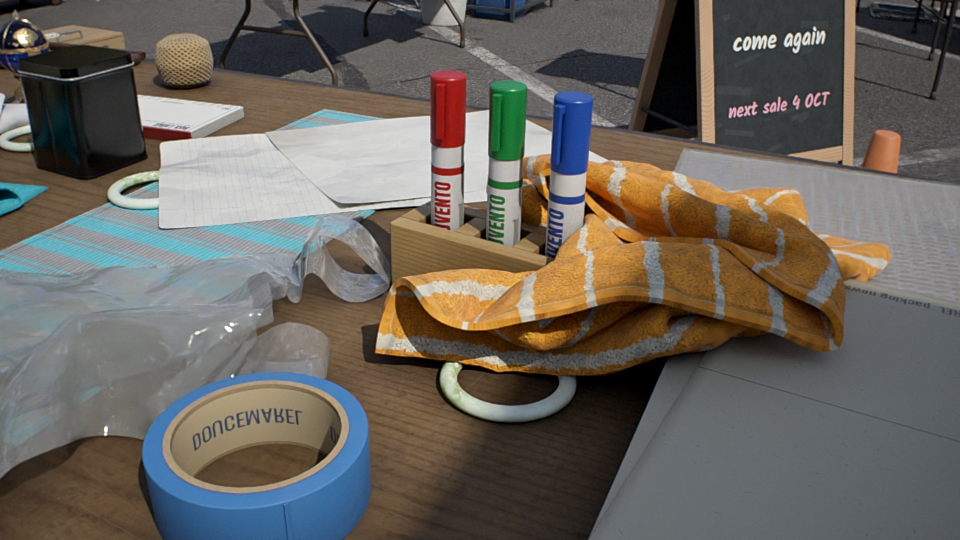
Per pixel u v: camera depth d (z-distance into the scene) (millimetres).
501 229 530
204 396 409
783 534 336
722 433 395
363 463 382
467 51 4627
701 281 445
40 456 421
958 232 699
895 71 4495
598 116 3574
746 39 2369
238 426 425
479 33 5071
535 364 488
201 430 409
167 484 353
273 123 923
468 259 533
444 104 514
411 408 466
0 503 390
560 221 505
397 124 907
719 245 475
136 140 799
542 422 457
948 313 502
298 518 353
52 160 772
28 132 877
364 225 684
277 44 4708
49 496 395
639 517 345
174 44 1015
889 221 716
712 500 354
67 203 714
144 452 371
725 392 425
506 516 393
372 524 386
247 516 344
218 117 899
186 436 399
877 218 721
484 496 404
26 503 390
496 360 491
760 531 338
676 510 349
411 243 552
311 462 424
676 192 511
